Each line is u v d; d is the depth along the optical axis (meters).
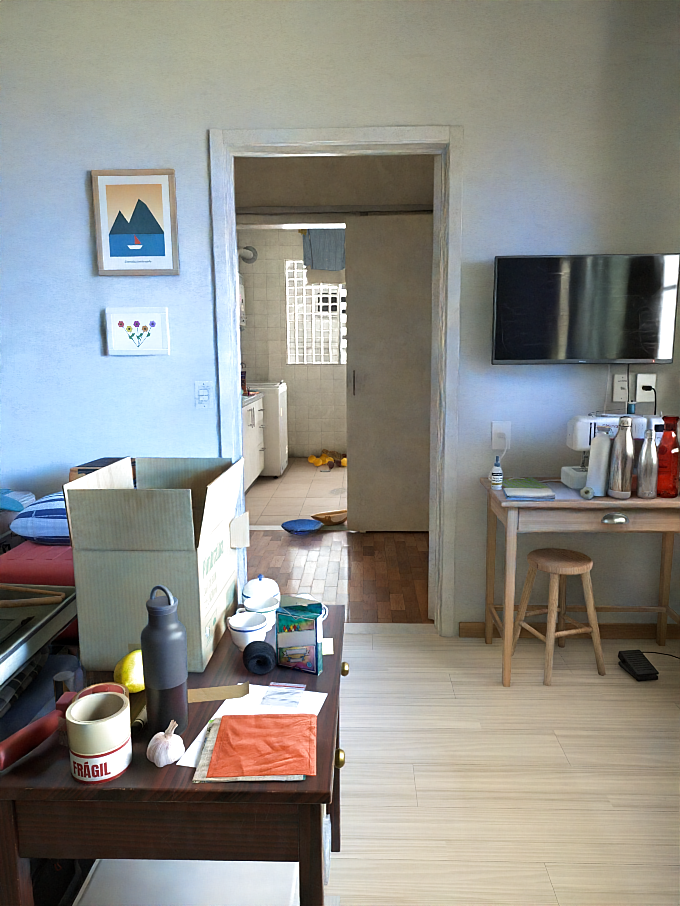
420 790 1.921
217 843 0.988
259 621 1.424
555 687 2.492
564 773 1.993
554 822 1.790
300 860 0.979
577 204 2.631
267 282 7.456
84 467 2.489
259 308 7.505
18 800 0.987
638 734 2.190
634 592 2.878
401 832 1.757
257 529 4.679
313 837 0.972
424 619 3.119
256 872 1.207
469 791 1.915
